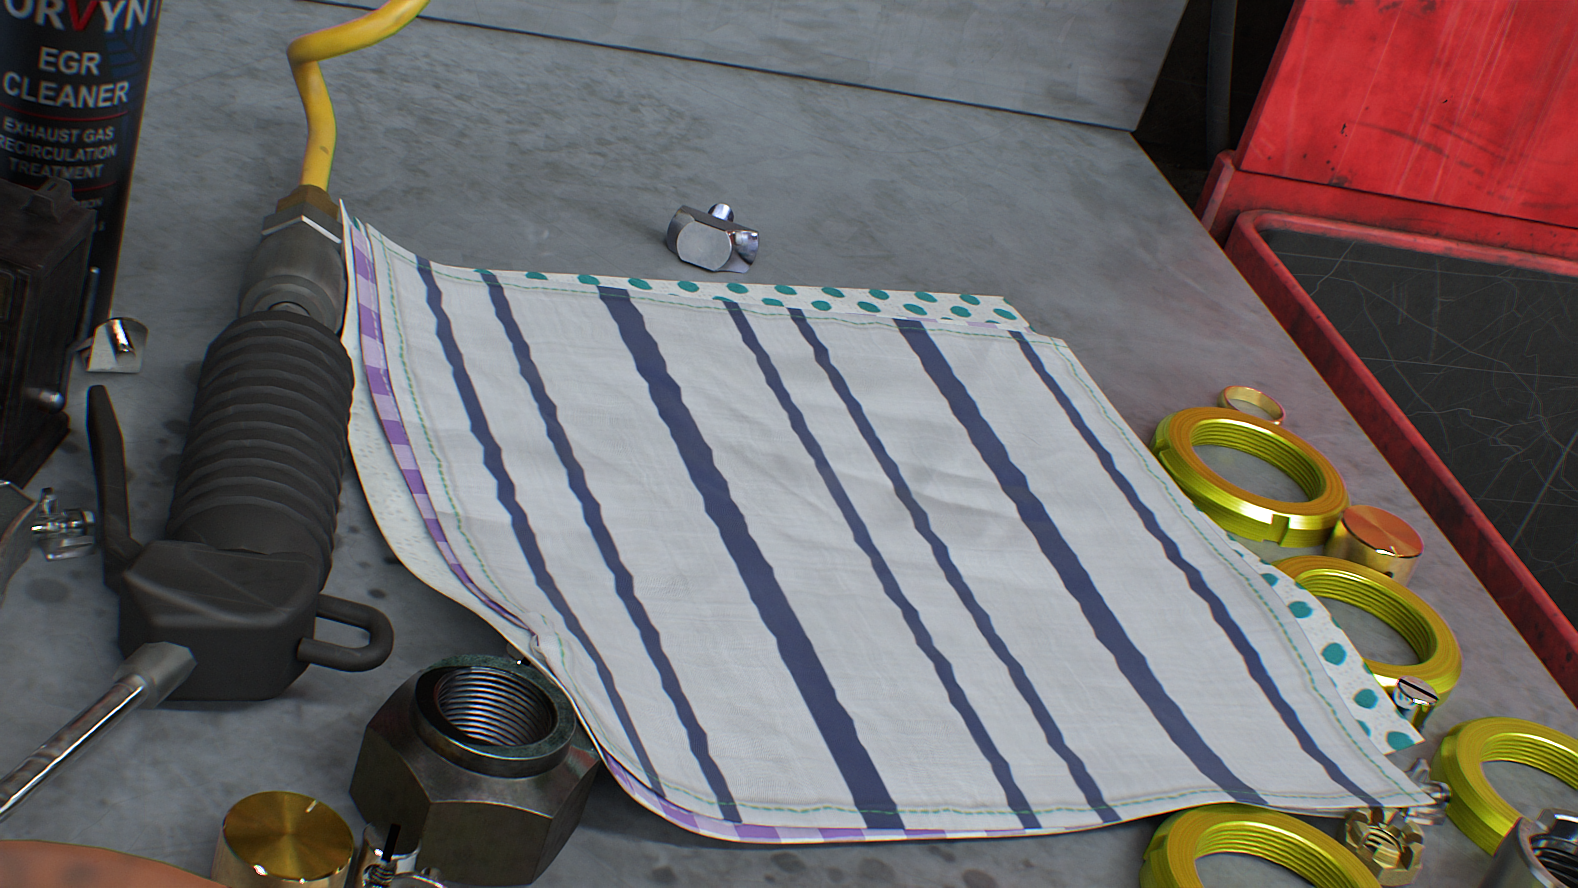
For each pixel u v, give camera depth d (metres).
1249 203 0.937
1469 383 1.004
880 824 0.562
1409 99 0.929
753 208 0.812
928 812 0.570
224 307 0.672
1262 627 0.671
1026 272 0.832
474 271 0.719
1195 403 0.789
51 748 0.490
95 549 0.570
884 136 0.890
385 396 0.648
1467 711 0.683
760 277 0.774
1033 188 0.890
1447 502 0.793
